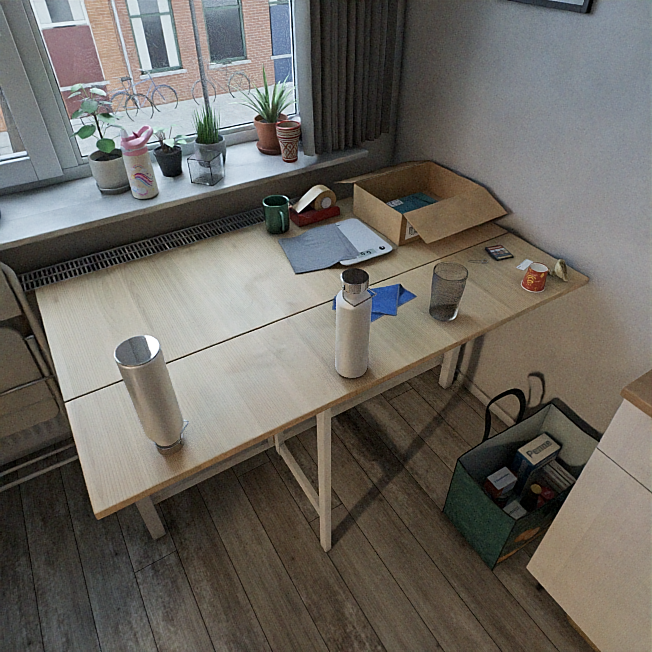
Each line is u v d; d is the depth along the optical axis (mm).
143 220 1545
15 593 1438
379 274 1363
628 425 911
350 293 931
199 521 1600
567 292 1320
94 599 1424
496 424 1887
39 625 1374
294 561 1502
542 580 1308
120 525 1592
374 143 1848
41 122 1391
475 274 1361
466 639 1341
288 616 1387
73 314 1240
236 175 1552
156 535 1544
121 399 1028
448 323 1205
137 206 1399
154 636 1351
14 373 1390
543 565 1282
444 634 1350
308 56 1430
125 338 1171
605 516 1037
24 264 1431
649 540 960
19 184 1448
